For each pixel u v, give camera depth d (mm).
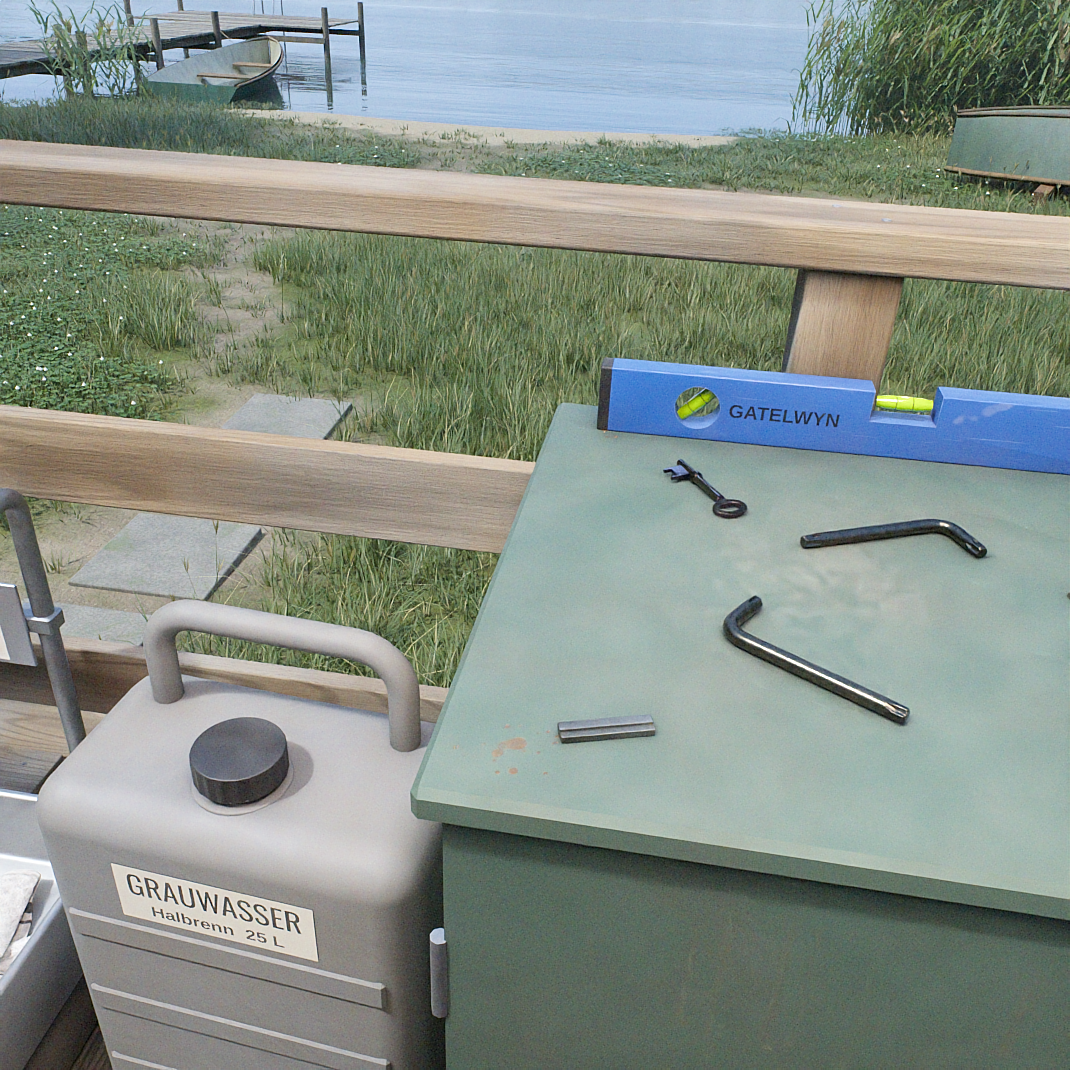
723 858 431
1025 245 694
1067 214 7419
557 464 725
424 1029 841
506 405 3828
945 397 726
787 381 741
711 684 515
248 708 873
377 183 770
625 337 4694
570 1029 525
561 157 8778
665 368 754
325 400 3977
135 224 6089
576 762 462
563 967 501
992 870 417
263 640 809
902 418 750
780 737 482
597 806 439
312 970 795
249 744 788
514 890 479
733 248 728
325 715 869
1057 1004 456
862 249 713
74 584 2777
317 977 796
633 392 759
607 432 776
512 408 3755
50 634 1018
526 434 3679
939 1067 491
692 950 479
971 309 5182
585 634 548
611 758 466
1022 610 585
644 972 493
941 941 448
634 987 500
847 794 451
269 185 762
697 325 4770
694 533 647
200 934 809
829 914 452
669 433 772
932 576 613
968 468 745
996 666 537
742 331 4746
